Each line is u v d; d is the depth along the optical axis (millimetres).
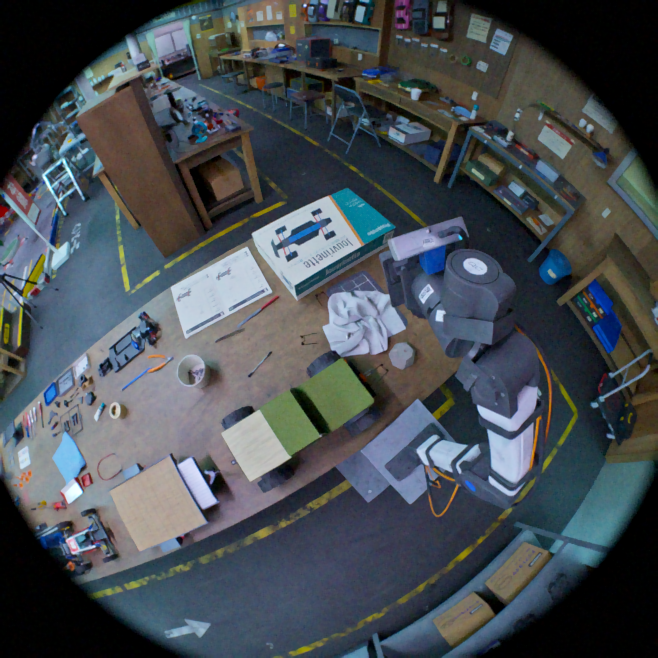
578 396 1489
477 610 736
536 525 1135
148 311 932
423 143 2454
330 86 2971
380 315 916
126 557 543
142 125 1005
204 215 1931
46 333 1681
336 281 978
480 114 1799
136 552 560
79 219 2332
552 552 1017
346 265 961
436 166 2249
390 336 892
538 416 241
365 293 948
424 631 806
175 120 1726
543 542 1068
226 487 696
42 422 705
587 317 1594
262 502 683
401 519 1249
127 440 730
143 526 566
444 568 1091
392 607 993
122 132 952
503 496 286
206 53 4106
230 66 4784
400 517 1255
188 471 648
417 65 1876
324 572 1116
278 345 881
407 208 2170
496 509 1226
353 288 963
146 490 620
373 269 1001
